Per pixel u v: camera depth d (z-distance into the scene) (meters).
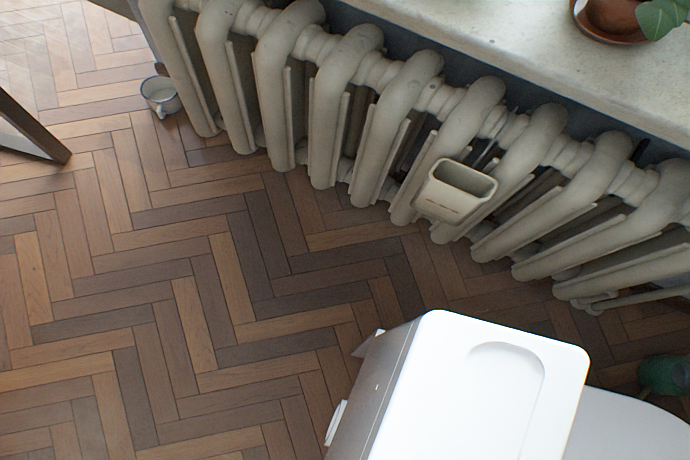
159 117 1.522
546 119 0.832
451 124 0.833
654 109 0.632
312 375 1.396
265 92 0.966
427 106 0.867
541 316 1.463
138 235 1.473
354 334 1.429
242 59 1.045
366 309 1.447
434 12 0.654
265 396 1.378
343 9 0.954
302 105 1.185
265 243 1.483
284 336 1.419
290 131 1.131
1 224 1.465
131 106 1.573
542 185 1.071
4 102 1.186
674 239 0.954
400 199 1.189
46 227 1.468
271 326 1.425
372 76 0.867
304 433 1.358
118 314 1.416
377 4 0.662
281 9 0.943
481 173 0.876
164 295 1.434
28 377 1.364
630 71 0.644
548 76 0.645
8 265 1.436
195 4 0.895
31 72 1.588
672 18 0.570
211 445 1.341
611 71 0.643
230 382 1.383
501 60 0.655
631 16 0.598
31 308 1.410
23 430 1.331
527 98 0.955
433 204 0.971
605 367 1.435
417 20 0.657
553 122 0.831
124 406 1.358
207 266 1.459
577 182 0.824
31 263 1.440
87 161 1.523
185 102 1.196
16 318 1.401
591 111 0.910
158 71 1.566
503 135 0.852
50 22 1.635
